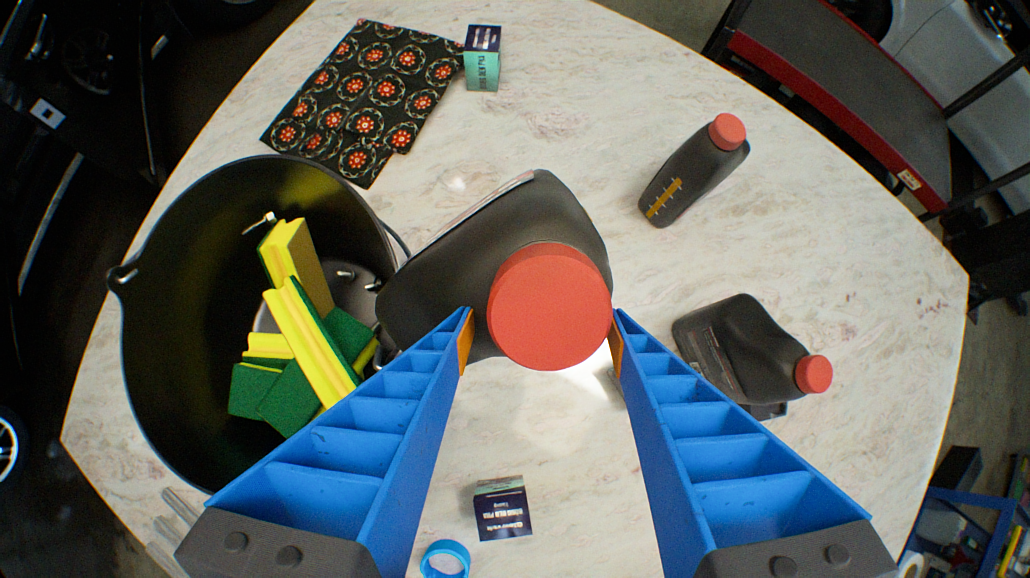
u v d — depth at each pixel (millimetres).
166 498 461
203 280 425
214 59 1572
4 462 947
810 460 538
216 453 349
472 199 585
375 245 427
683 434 93
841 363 569
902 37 1323
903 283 604
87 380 499
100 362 508
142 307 342
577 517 514
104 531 1133
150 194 1429
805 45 674
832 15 712
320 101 596
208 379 425
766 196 613
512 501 426
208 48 1586
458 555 462
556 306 121
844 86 661
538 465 525
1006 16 672
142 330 341
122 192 1425
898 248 616
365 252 503
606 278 147
